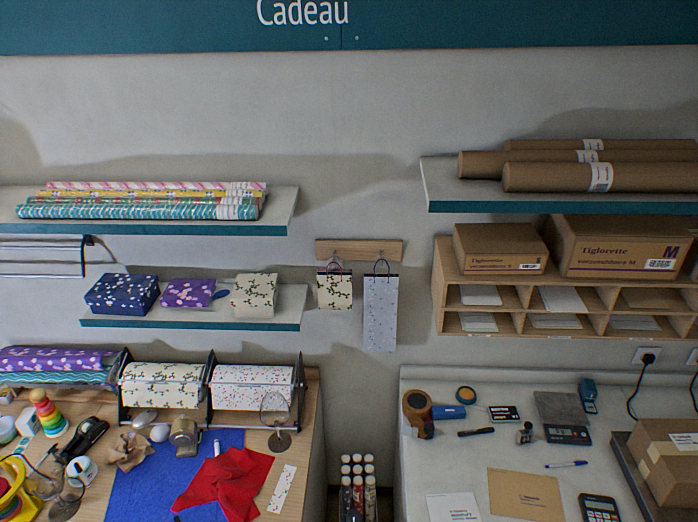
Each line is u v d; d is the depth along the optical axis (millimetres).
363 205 1555
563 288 1501
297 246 1661
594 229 1313
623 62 1266
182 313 1631
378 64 1306
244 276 1650
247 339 1931
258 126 1426
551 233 1475
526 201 1180
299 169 1496
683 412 1810
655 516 1425
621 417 1798
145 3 1237
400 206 1548
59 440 1801
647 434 1502
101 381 1844
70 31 1287
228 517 1539
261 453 1732
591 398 1830
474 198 1208
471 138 1407
